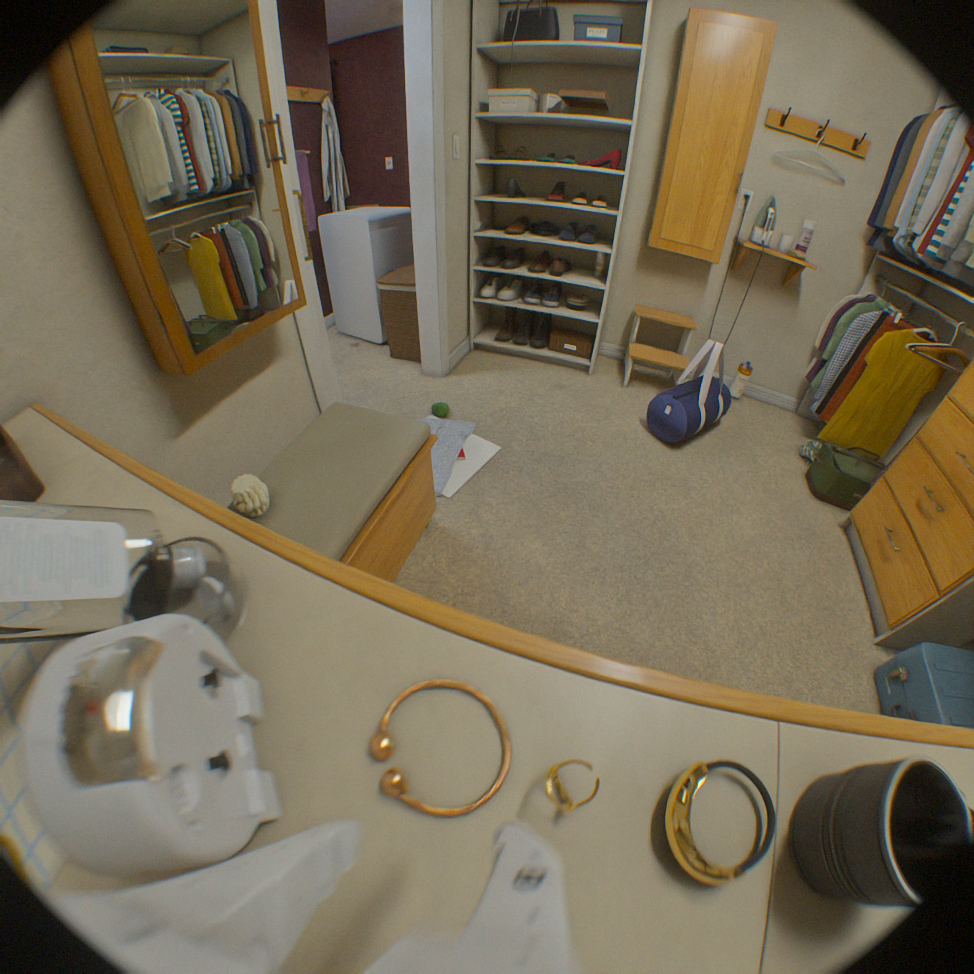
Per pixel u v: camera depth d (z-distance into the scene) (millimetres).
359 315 2355
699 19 859
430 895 108
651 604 1152
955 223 658
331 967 82
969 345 937
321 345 1109
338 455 953
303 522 795
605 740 157
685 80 1071
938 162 675
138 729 74
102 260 440
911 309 1311
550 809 135
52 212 328
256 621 195
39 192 296
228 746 125
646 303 2057
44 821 51
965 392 731
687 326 1865
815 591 1145
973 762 106
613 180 1638
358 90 2389
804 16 724
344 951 87
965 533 678
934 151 679
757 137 1200
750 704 162
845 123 958
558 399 1982
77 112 262
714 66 978
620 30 970
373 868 114
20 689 133
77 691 72
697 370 1725
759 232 1439
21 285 329
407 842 124
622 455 1674
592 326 2298
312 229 2061
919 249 847
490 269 1950
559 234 1892
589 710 168
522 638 197
